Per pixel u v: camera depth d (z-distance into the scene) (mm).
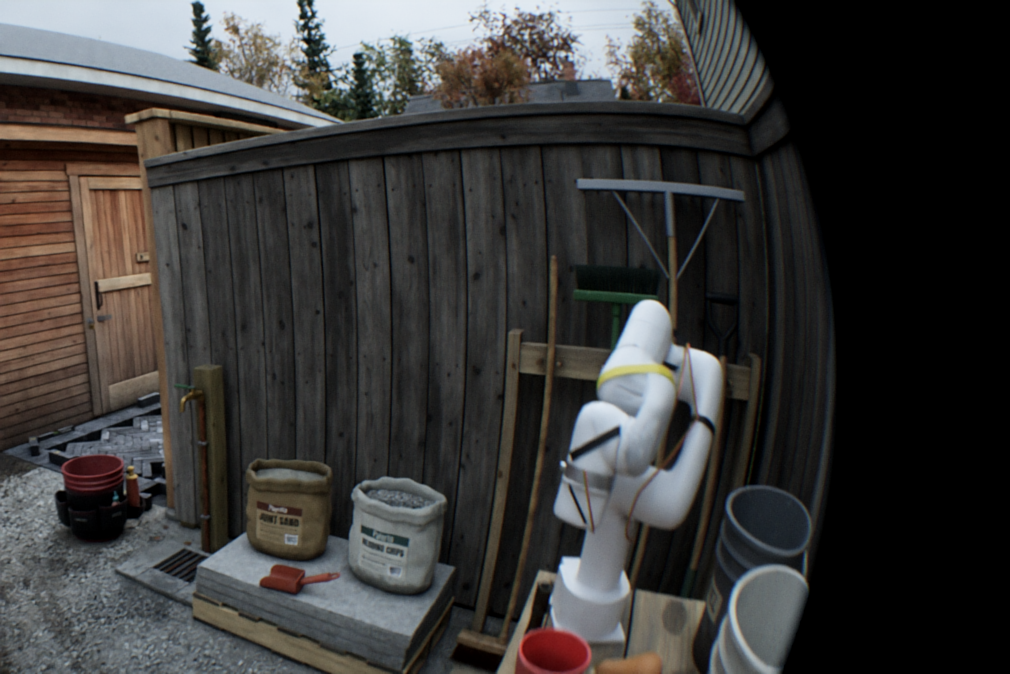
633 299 1172
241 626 2024
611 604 633
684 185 994
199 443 2548
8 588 2593
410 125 1688
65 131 4371
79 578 2611
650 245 1125
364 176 1881
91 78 6203
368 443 2101
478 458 1772
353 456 2161
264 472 2222
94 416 5042
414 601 1696
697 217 1033
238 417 2558
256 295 2352
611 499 638
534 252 1496
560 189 1380
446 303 1764
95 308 4924
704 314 1091
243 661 1923
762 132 593
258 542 2156
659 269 1181
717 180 935
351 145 1870
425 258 1787
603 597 649
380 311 1960
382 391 2018
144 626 2211
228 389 2567
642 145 1125
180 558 2650
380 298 1949
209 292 2529
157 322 2933
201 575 2147
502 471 1595
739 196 832
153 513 3202
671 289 1084
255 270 2327
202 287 2552
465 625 1837
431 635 1688
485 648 1549
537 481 1450
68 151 4598
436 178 1686
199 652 2010
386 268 1906
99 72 6266
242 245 2346
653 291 1125
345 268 2026
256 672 1846
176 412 2833
